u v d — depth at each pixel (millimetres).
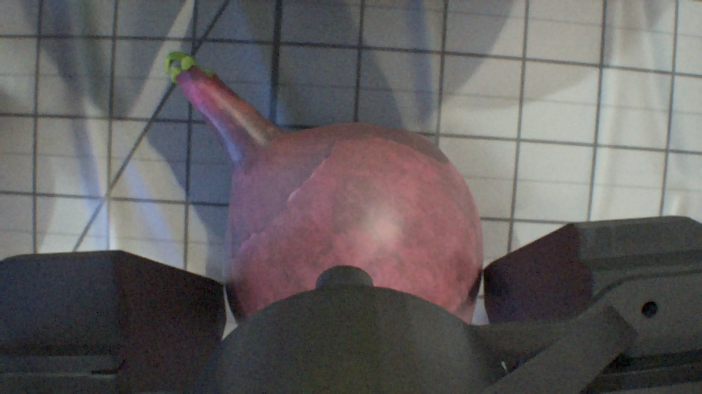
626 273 157
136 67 275
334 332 120
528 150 282
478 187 284
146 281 186
